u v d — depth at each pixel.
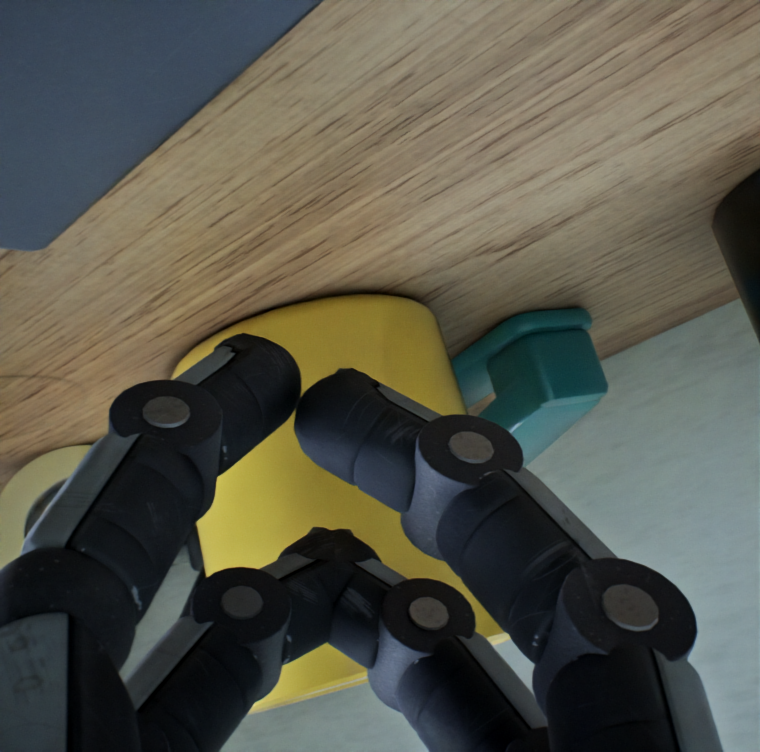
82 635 0.123
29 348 0.270
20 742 0.110
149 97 0.136
